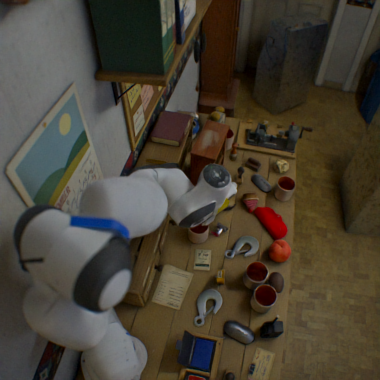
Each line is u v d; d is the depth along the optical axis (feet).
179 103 5.771
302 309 5.864
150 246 3.541
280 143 4.995
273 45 7.855
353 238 6.774
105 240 1.486
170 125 4.165
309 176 7.885
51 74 1.914
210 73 7.064
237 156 4.934
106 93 2.778
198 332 3.365
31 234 1.483
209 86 7.358
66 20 1.915
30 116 1.806
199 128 5.333
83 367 3.097
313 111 9.489
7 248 1.803
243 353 3.212
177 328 3.396
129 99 3.259
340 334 5.520
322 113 9.438
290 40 7.396
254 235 4.093
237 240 4.003
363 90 10.014
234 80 8.103
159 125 4.169
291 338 5.536
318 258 6.513
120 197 1.598
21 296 2.010
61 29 1.890
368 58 9.080
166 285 3.701
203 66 6.959
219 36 6.276
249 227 4.167
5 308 1.844
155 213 1.847
